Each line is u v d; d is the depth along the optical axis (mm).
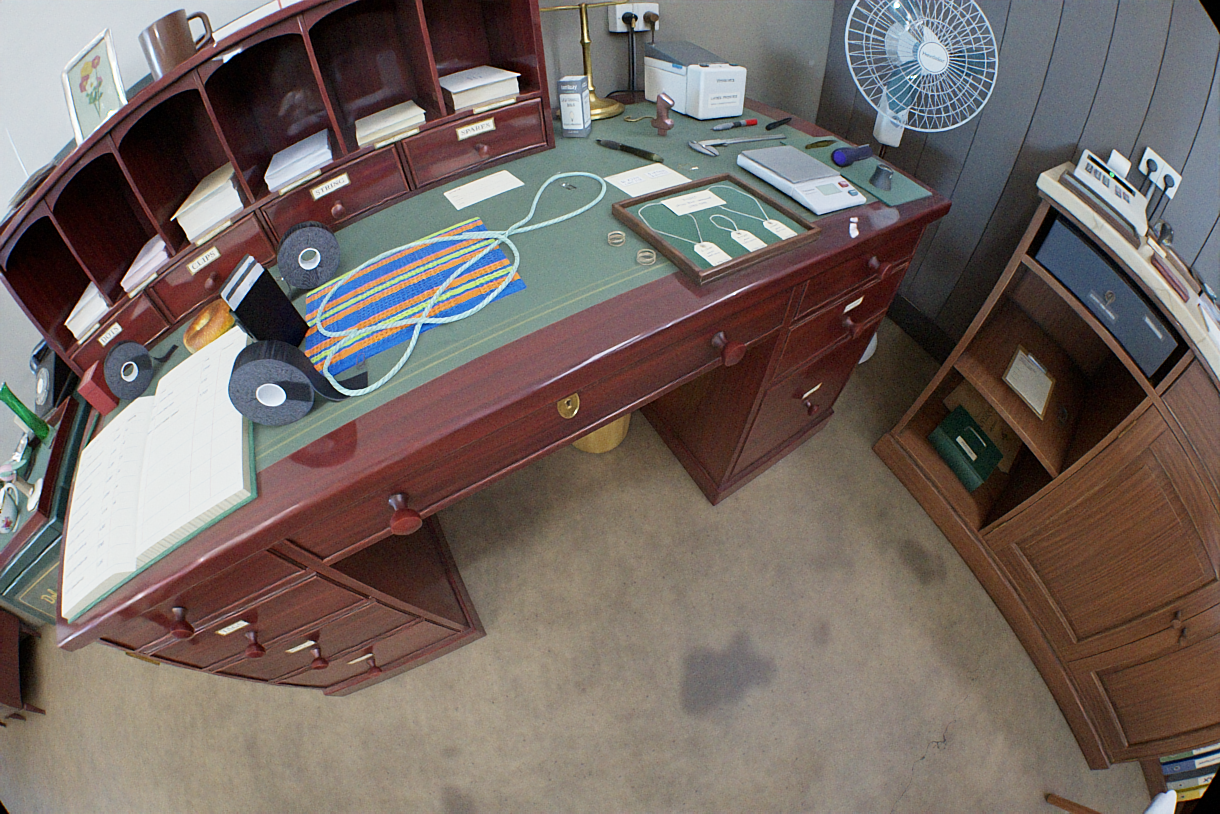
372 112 618
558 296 409
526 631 897
